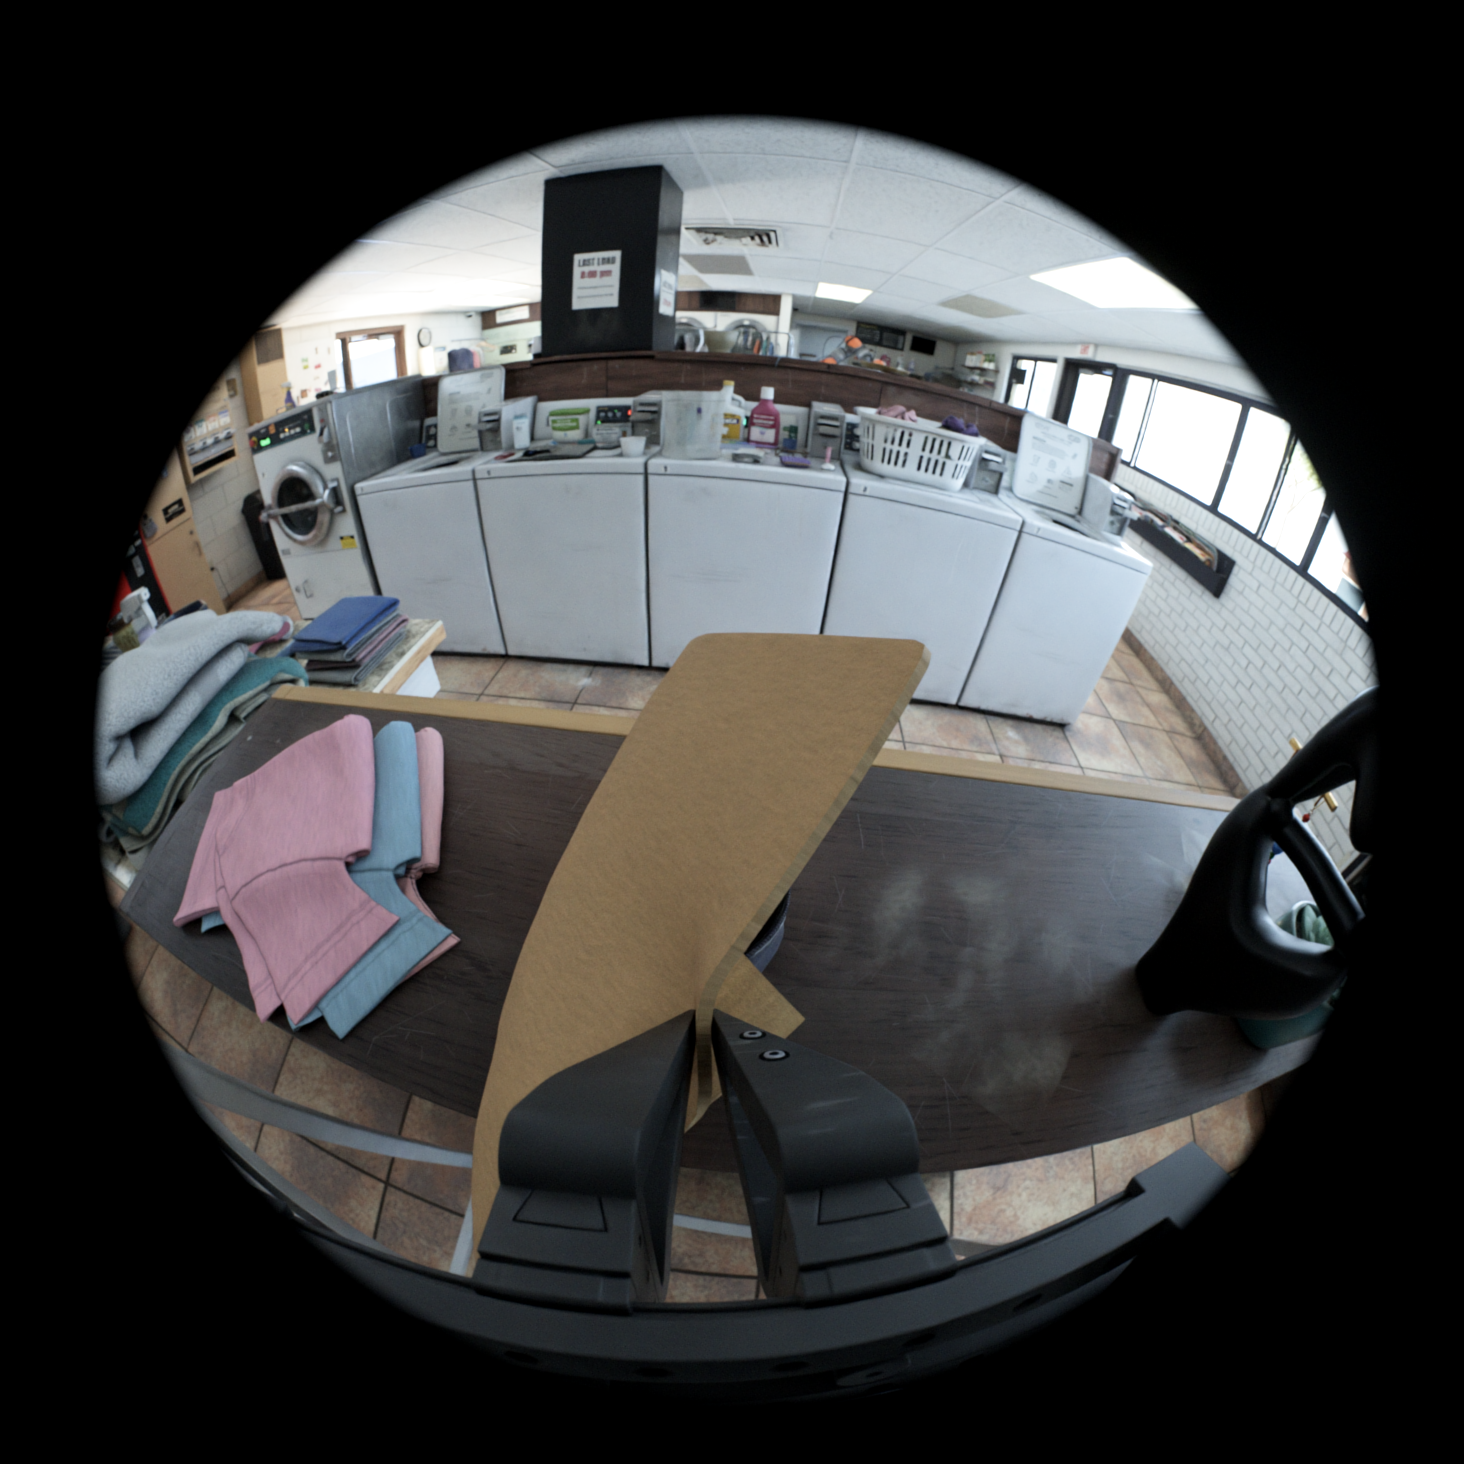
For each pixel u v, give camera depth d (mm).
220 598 2364
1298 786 129
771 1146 59
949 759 331
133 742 272
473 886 236
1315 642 1326
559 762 303
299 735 300
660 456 1583
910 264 2315
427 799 257
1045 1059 187
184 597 2008
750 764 146
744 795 141
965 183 922
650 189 1178
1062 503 1841
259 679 427
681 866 149
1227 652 2004
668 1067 81
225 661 370
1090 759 2006
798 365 1718
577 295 1547
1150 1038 187
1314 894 115
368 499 1607
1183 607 2382
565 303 1573
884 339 6314
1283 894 249
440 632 774
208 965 166
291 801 227
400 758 259
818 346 8861
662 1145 85
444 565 1842
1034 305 2392
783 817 123
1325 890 109
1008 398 4852
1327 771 113
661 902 150
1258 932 137
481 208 1261
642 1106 64
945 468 1535
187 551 1925
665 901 148
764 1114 63
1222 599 2008
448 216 1243
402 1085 159
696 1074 120
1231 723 1977
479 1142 120
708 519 1675
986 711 2128
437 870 239
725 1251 758
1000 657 1927
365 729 264
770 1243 66
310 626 615
